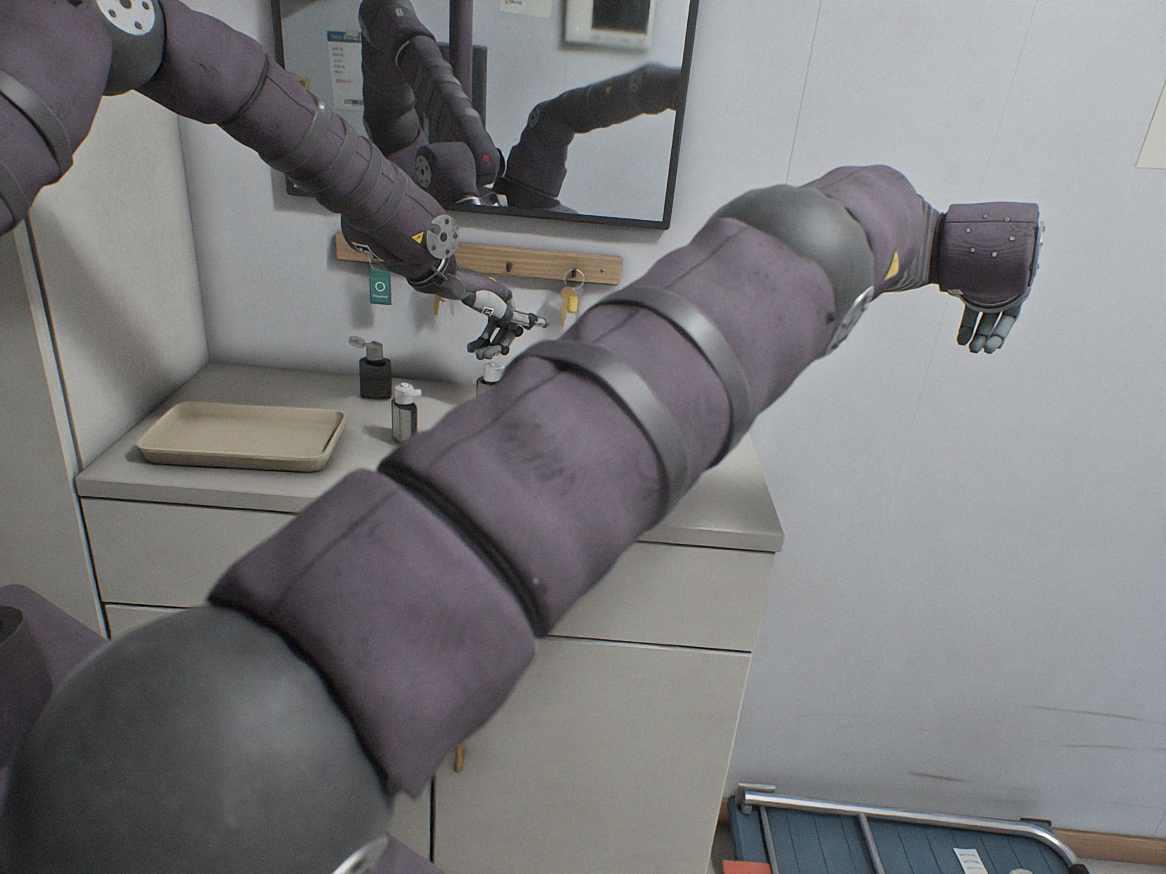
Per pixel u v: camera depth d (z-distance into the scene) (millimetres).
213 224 1183
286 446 1050
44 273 873
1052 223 1159
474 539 289
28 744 249
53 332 899
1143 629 1457
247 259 1204
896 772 1619
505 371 372
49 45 558
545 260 1179
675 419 346
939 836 1544
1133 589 1421
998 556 1399
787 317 394
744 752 1606
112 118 973
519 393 326
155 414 1102
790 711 1558
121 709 240
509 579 293
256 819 234
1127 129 1106
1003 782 1623
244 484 966
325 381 1241
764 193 436
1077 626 1458
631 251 1187
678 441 340
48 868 228
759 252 401
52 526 983
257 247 1196
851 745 1592
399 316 1236
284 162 758
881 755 1601
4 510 974
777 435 1309
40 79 550
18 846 234
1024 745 1580
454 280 934
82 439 963
